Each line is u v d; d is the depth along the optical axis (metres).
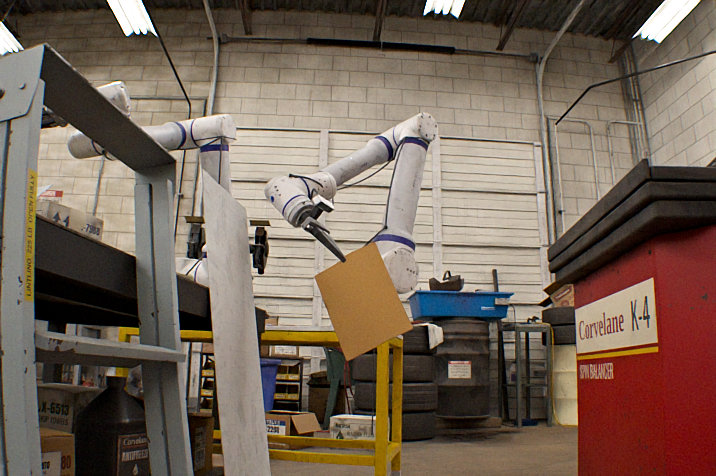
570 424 4.689
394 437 2.142
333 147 6.027
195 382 5.288
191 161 5.921
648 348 0.933
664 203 0.836
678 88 5.685
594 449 1.195
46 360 0.686
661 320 0.890
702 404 0.802
